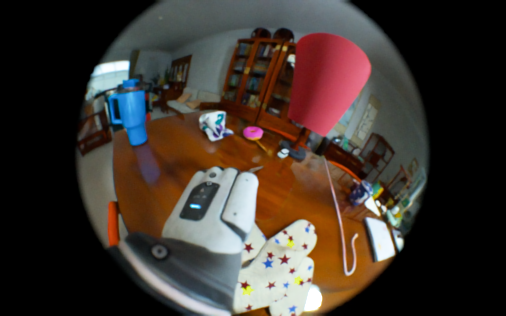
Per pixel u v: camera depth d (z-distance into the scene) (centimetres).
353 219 21.3
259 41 100.2
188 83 248.4
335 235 16.4
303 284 6.0
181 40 139.5
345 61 15.3
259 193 25.4
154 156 22.0
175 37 113.3
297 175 37.3
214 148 36.1
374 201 34.0
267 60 124.4
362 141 115.3
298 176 36.9
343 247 11.9
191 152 30.0
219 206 5.7
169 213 13.1
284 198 26.0
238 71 146.7
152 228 8.8
